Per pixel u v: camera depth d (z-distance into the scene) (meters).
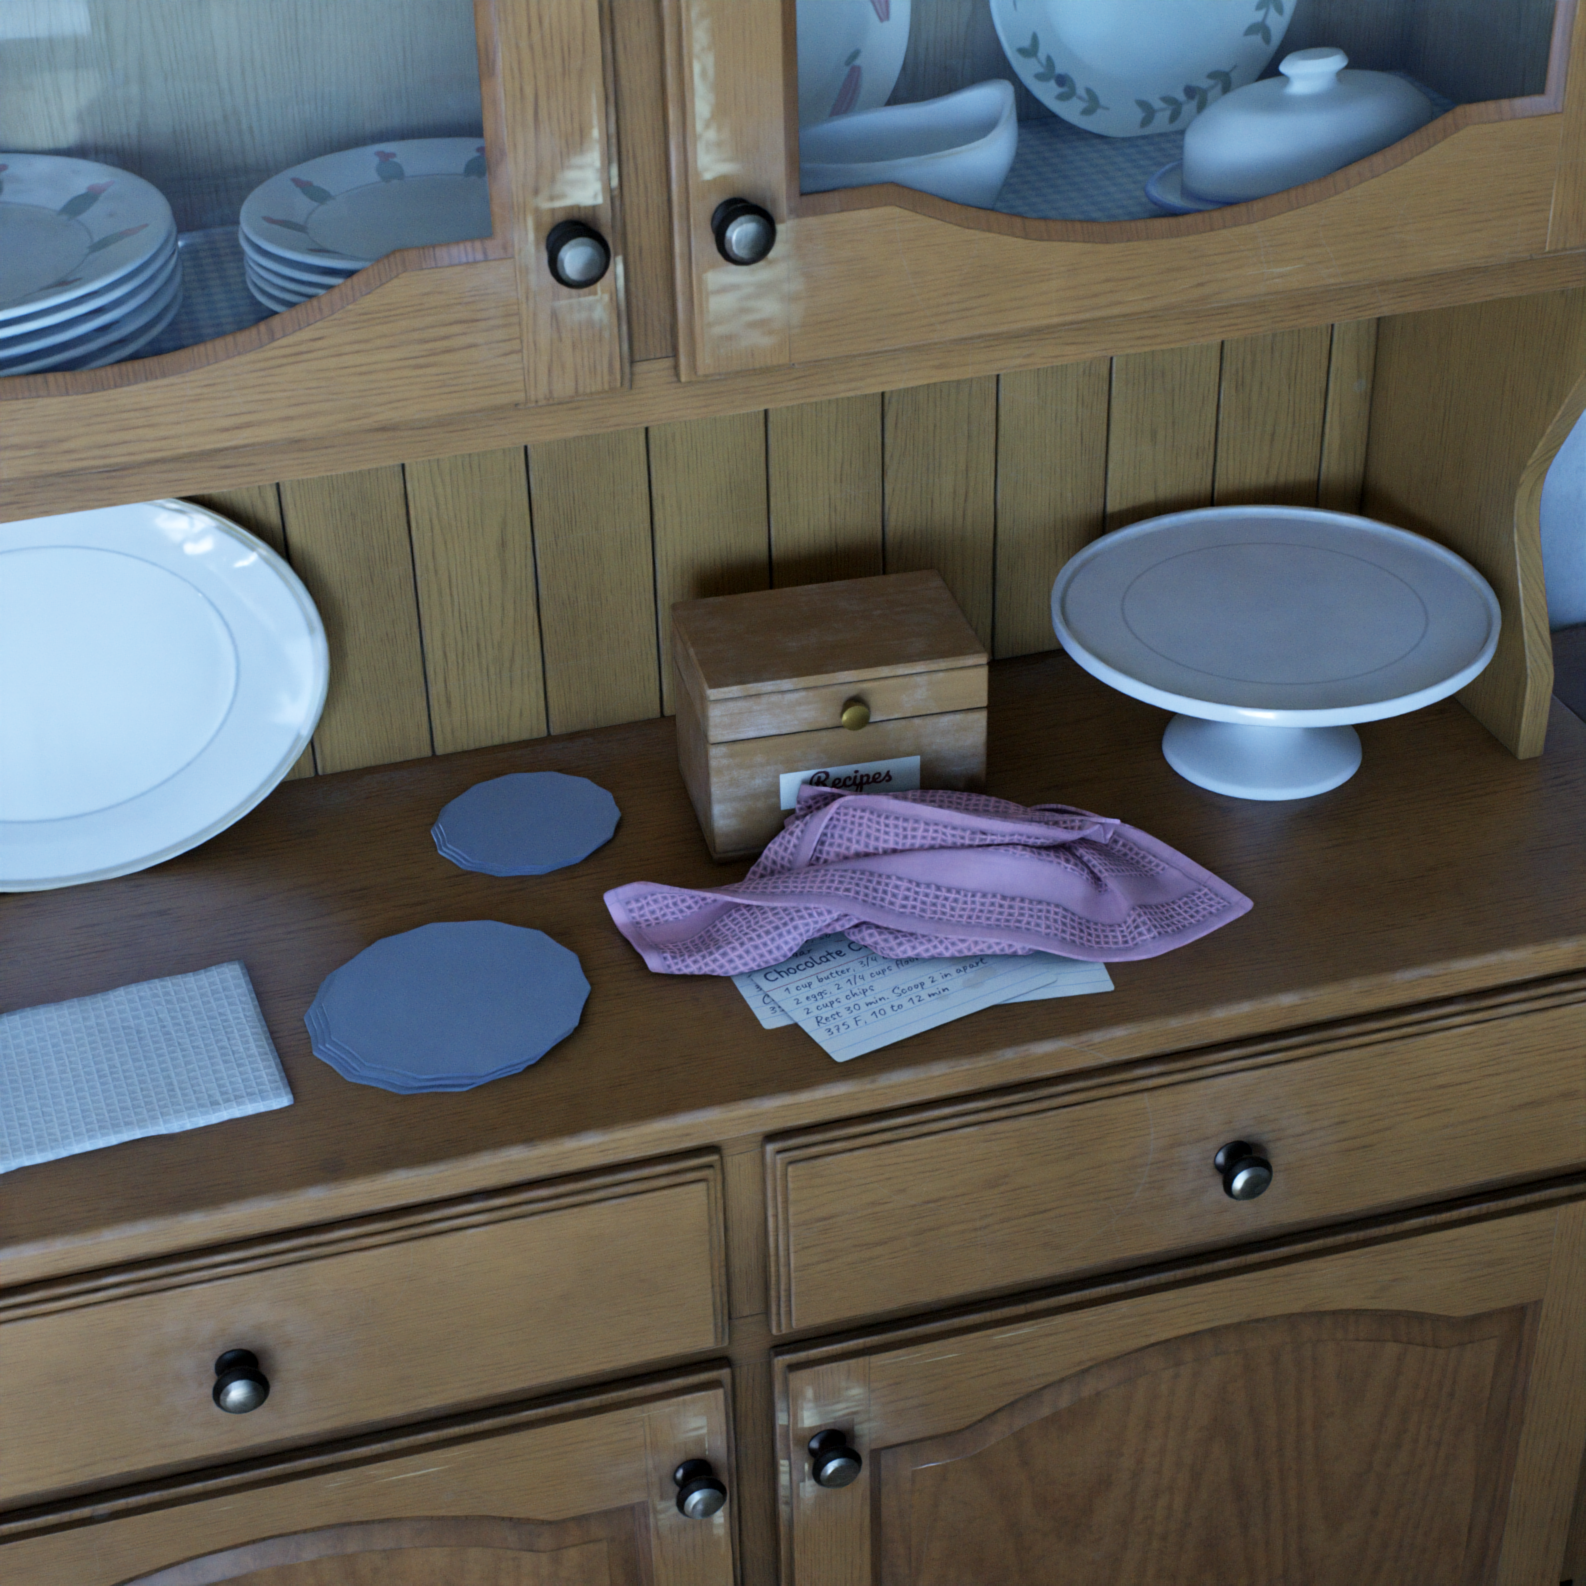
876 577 1.806
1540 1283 1.807
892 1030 1.601
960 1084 1.585
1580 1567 2.009
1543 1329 1.831
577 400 1.463
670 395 1.475
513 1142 1.534
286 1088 1.577
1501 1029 1.679
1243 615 1.785
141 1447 1.579
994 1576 1.825
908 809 1.675
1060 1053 1.592
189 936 1.720
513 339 1.414
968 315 1.472
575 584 1.847
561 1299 1.601
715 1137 1.560
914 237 1.441
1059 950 1.644
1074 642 1.751
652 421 1.480
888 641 1.733
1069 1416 1.763
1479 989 1.684
